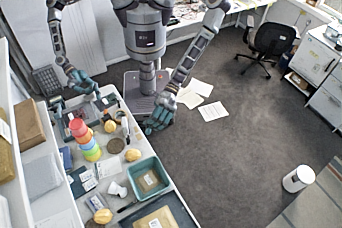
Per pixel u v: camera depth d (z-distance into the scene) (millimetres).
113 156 1210
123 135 1300
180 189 1820
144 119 2054
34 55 2051
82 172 1120
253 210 1718
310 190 1821
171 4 1379
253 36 2608
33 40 1939
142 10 1356
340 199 1756
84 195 1063
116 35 2572
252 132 2219
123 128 1203
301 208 1718
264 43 2302
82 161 1182
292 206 1731
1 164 292
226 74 2786
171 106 1084
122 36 2629
